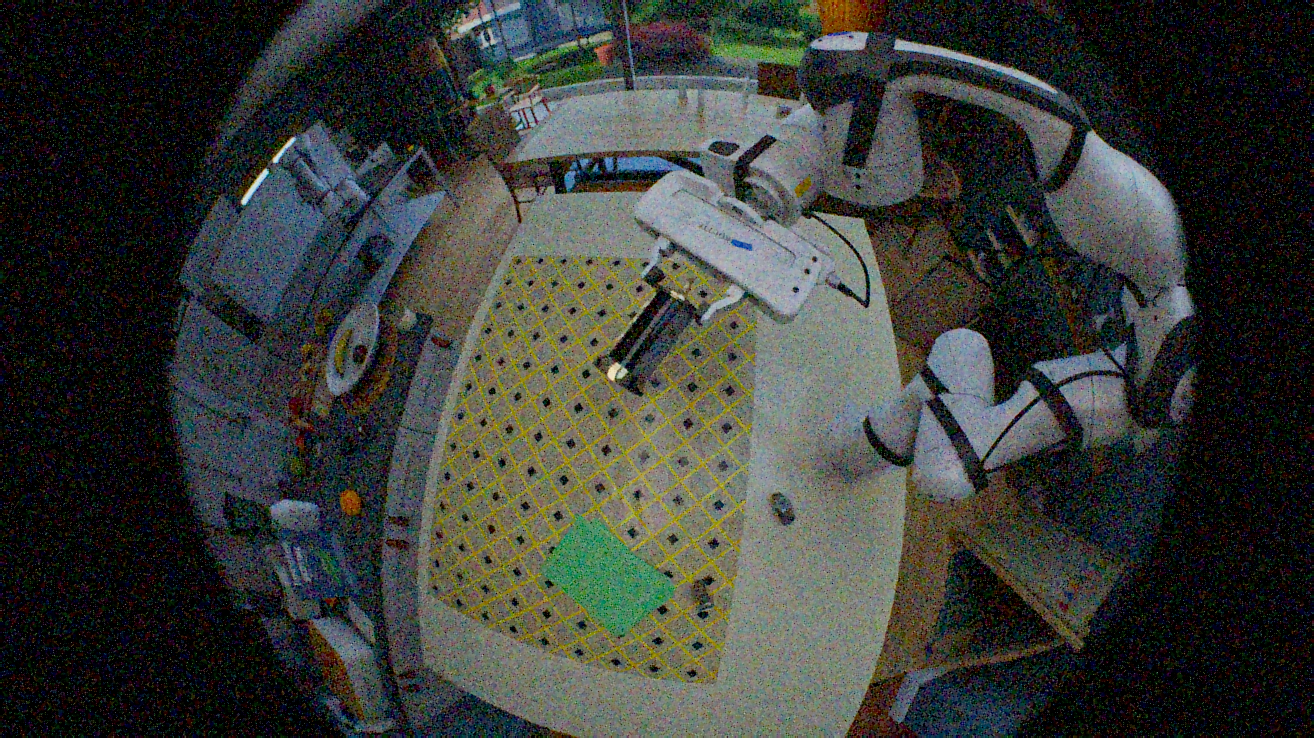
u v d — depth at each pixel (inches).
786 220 11.35
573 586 18.62
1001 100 2.97
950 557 40.64
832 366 26.80
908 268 72.72
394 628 14.69
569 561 19.53
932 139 72.20
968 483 8.68
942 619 33.74
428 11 37.45
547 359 27.96
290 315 37.57
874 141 6.93
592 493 22.89
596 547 20.09
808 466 23.23
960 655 23.88
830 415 24.92
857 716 24.99
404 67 58.05
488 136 57.85
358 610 12.21
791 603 18.36
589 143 52.09
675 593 19.31
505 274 32.74
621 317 29.56
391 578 18.00
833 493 22.11
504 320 30.02
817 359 27.15
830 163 9.36
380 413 22.83
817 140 9.53
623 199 37.12
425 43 47.54
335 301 67.10
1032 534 28.94
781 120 55.30
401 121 85.65
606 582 18.87
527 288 31.63
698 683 15.27
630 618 17.54
